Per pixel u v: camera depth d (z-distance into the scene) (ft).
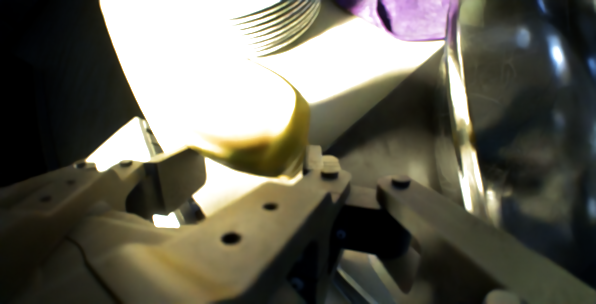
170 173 0.246
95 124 3.500
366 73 0.780
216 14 0.525
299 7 0.616
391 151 0.669
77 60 3.802
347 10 0.835
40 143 2.938
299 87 0.764
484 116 0.313
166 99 0.252
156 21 0.819
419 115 0.694
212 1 0.567
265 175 0.275
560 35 0.220
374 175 0.655
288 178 0.529
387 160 0.664
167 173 0.239
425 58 0.802
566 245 0.205
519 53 0.270
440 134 0.581
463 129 0.350
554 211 0.223
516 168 0.270
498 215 0.290
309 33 0.808
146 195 0.204
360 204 0.178
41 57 3.856
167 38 0.800
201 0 0.565
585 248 0.182
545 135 0.237
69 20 4.098
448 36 0.407
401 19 0.818
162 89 0.255
